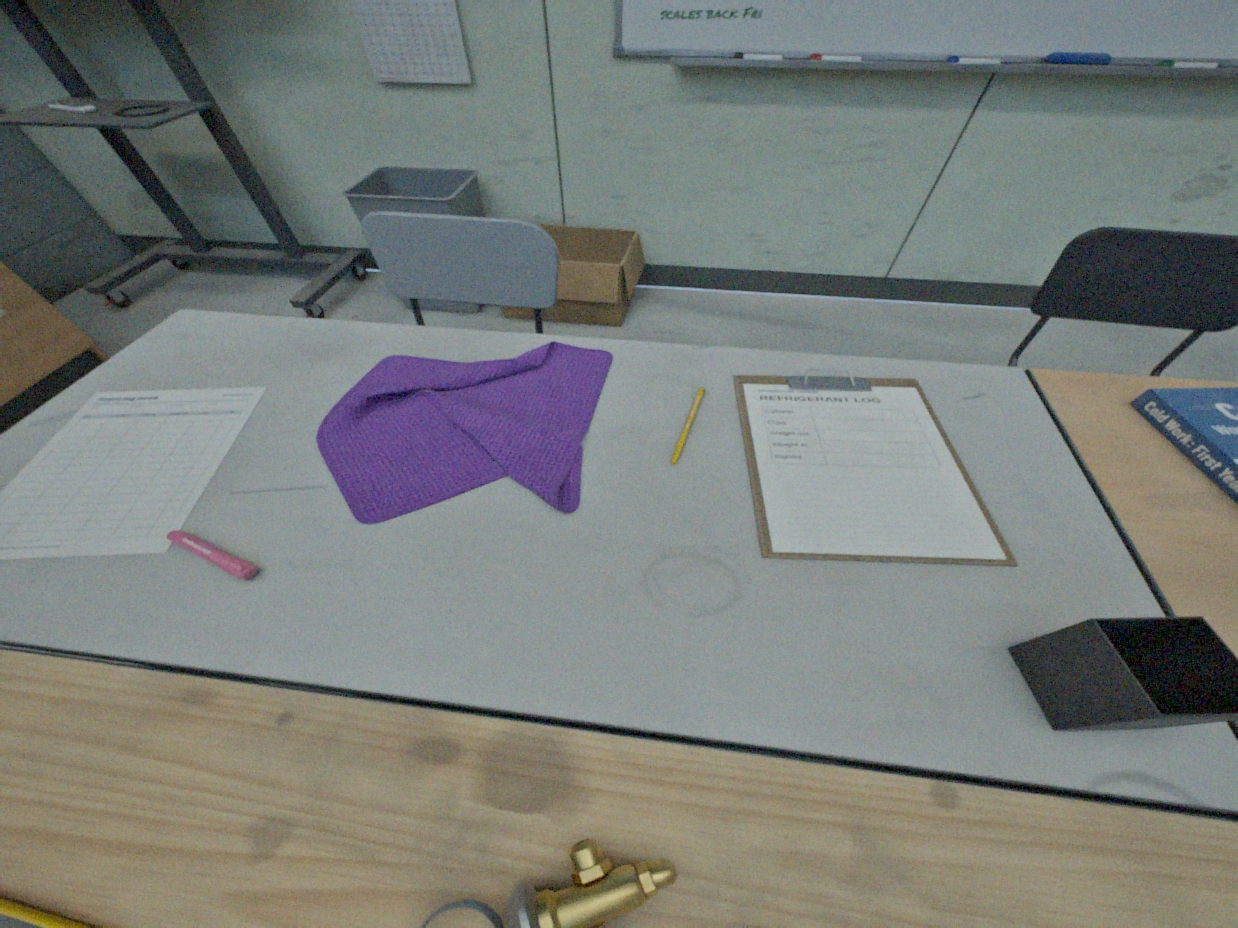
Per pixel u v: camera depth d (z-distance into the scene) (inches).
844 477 22.58
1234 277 36.37
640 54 59.30
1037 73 56.80
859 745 15.52
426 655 17.46
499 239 38.15
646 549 20.30
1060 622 18.15
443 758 15.34
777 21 55.44
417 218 37.90
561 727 15.93
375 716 16.15
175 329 31.13
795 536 20.48
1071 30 53.10
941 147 64.09
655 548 20.33
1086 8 51.58
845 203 71.41
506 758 15.33
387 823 14.26
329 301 84.69
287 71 66.18
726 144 66.92
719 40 57.46
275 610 18.61
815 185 69.87
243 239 89.72
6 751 15.53
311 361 28.85
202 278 90.20
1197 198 65.34
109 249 91.41
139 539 20.70
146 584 19.36
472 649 17.59
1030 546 20.30
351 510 21.56
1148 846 13.82
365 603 18.78
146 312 82.67
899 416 25.25
